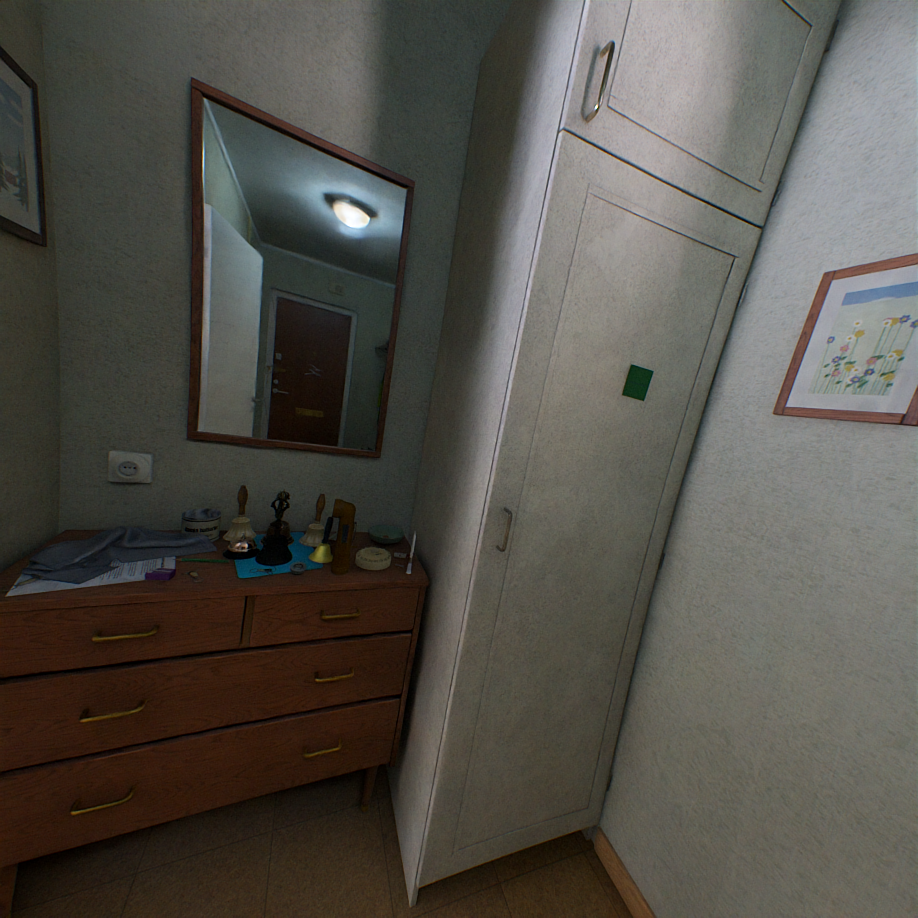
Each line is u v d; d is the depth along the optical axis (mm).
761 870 918
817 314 886
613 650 1179
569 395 923
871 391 798
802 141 983
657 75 830
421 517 1363
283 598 995
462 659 974
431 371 1386
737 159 948
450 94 1231
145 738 951
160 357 1101
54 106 950
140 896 1051
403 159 1217
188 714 974
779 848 890
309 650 1052
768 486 945
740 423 1014
